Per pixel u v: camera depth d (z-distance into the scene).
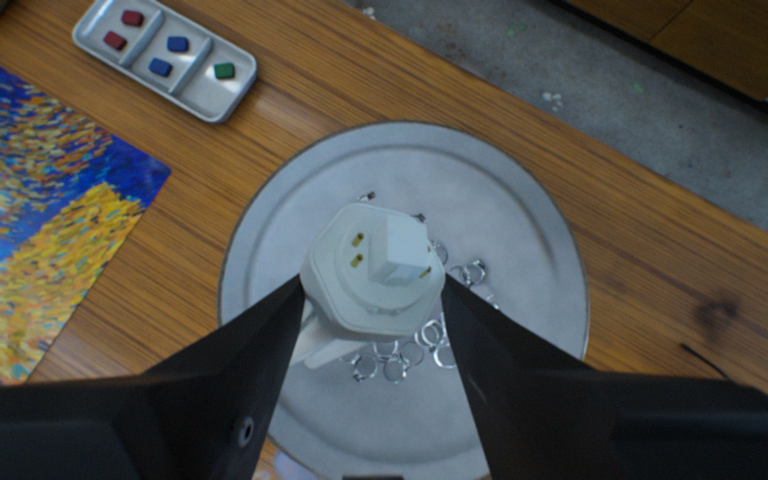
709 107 1.298
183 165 0.310
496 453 0.086
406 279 0.099
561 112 1.296
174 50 0.318
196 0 0.333
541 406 0.065
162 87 0.315
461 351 0.105
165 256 0.299
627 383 0.051
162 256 0.299
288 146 0.312
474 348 0.095
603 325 0.291
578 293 0.250
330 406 0.258
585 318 0.246
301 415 0.249
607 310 0.292
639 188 0.307
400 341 0.280
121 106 0.318
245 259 0.258
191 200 0.306
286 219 0.273
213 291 0.295
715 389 0.050
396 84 0.321
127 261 0.298
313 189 0.276
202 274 0.297
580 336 0.245
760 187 1.255
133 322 0.291
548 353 0.077
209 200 0.306
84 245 0.299
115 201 0.305
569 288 0.254
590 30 1.342
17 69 0.323
